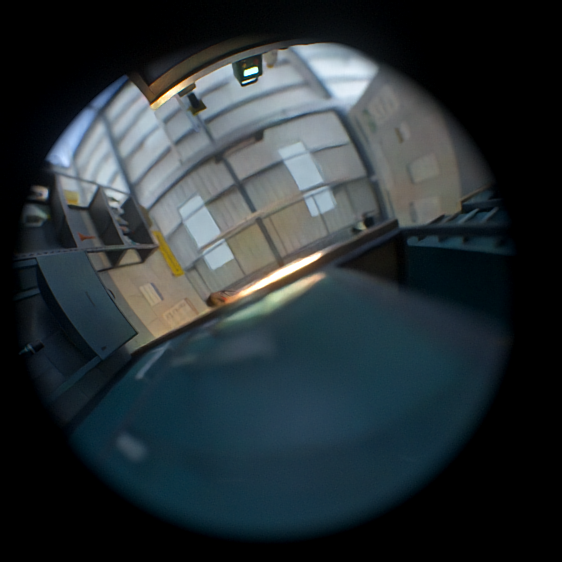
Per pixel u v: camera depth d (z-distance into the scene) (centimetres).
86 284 37.2
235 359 21.8
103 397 26.1
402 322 10.8
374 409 6.2
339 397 8.8
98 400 24.8
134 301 97.5
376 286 19.0
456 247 19.4
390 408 5.5
